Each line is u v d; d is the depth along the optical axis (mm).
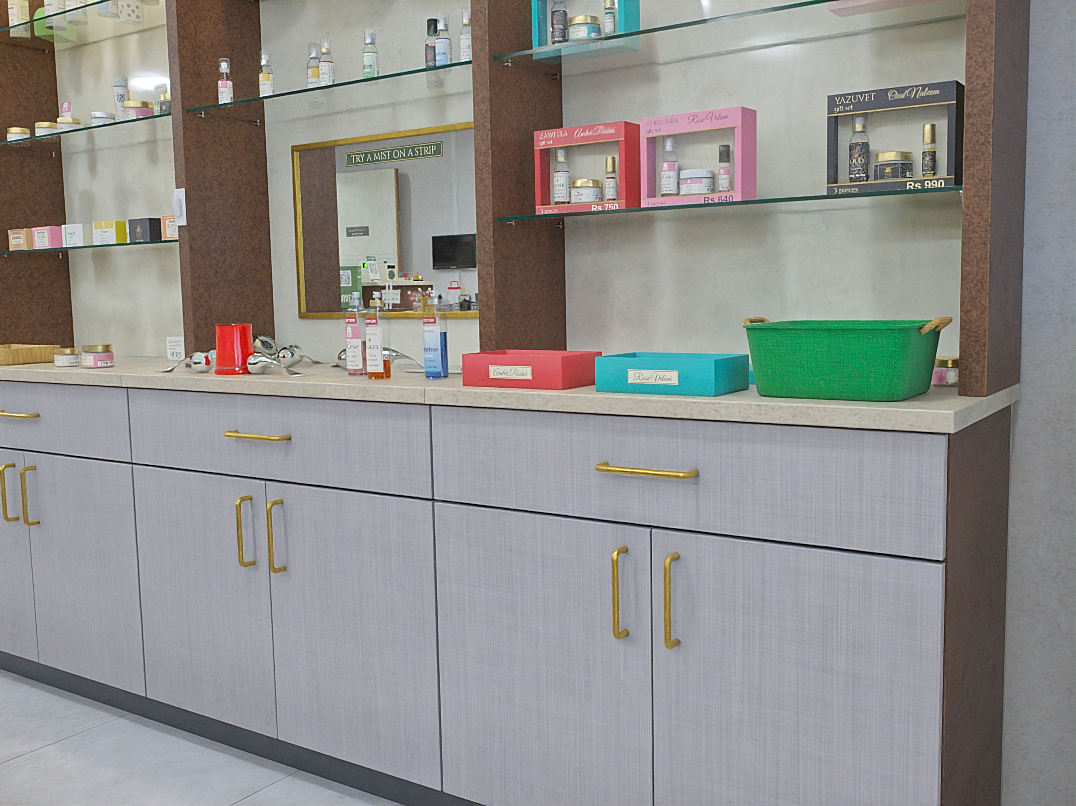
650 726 1742
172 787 2260
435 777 2024
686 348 2117
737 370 1720
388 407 1998
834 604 1544
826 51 1903
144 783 2282
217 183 2609
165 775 2318
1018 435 1799
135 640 2528
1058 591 1788
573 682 1820
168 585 2434
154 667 2496
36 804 2197
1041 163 1738
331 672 2157
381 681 2080
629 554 1732
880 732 1525
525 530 1846
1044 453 1779
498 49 2032
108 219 3135
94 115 2795
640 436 1699
